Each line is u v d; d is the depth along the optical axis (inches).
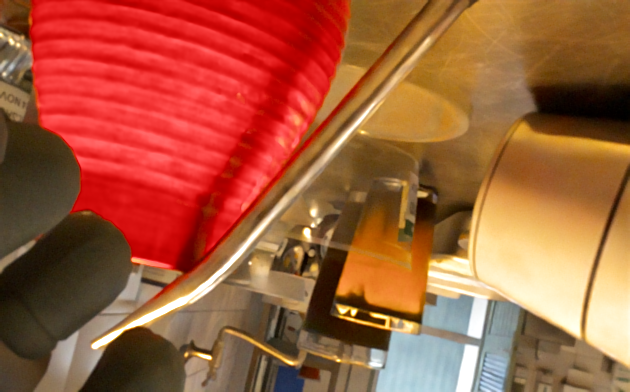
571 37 9.97
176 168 7.19
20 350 4.35
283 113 7.62
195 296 7.31
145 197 7.18
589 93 11.86
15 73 15.35
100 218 4.74
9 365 4.33
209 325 93.10
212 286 7.29
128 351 4.77
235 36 6.97
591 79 11.26
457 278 31.79
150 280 45.50
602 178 10.92
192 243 7.48
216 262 7.17
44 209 3.86
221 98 7.09
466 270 29.94
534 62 11.13
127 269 4.70
